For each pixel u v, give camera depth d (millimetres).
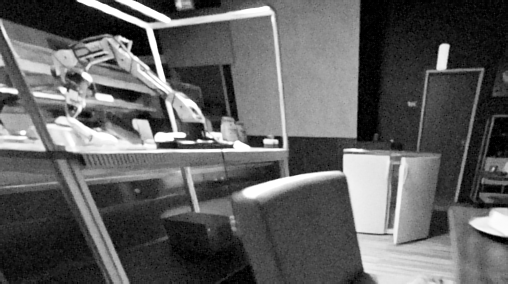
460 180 4740
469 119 4395
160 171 2127
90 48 1041
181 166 1072
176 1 3716
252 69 3856
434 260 2361
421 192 2567
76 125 1101
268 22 3536
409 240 2753
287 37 3547
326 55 3504
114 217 1965
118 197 1869
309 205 717
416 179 2462
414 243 2762
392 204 3132
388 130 4732
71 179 756
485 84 4056
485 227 698
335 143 3962
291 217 616
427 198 2648
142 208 2147
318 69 3604
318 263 757
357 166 2676
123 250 2076
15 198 1406
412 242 2789
